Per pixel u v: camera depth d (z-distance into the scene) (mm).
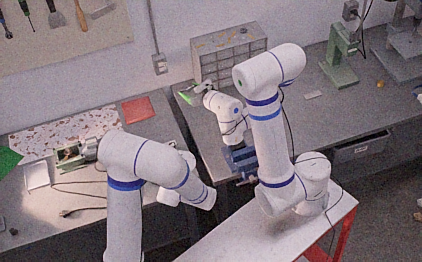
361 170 3403
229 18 2850
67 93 2851
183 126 3392
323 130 2771
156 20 2693
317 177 2247
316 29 3145
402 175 3625
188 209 2871
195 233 3097
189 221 2970
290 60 1938
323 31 3179
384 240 3321
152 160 1691
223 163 2672
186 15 2735
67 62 2696
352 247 3304
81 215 2526
